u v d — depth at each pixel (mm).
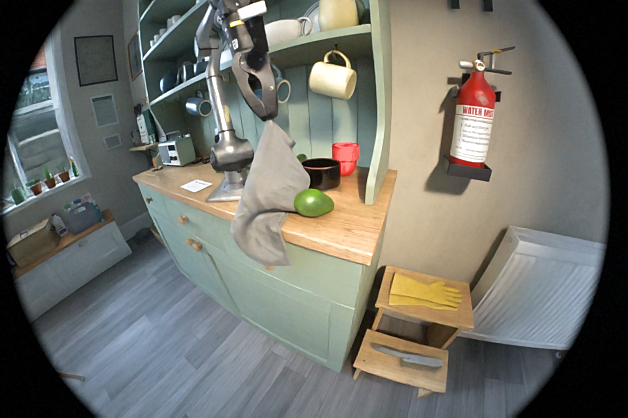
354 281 355
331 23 360
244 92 290
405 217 712
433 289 617
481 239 575
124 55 1307
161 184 691
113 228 1337
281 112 745
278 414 549
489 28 307
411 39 441
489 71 332
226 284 774
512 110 373
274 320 691
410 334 837
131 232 1794
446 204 606
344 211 412
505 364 513
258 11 177
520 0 210
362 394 607
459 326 476
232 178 519
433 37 406
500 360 543
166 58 835
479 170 409
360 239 324
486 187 506
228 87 817
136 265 1394
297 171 386
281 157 357
